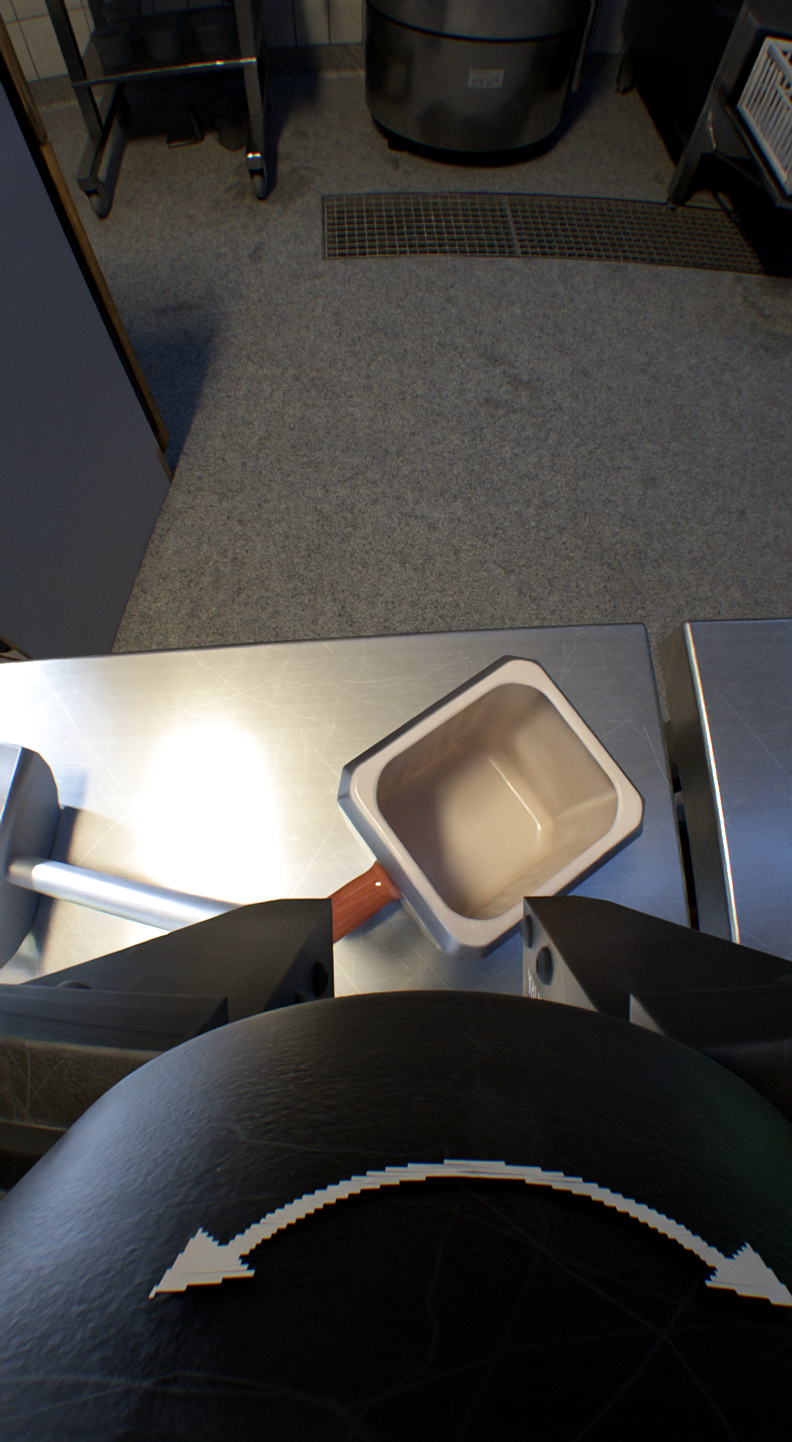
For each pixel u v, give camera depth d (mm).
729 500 1411
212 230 1583
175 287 1526
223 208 1607
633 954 90
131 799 320
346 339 1488
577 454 1425
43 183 715
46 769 297
